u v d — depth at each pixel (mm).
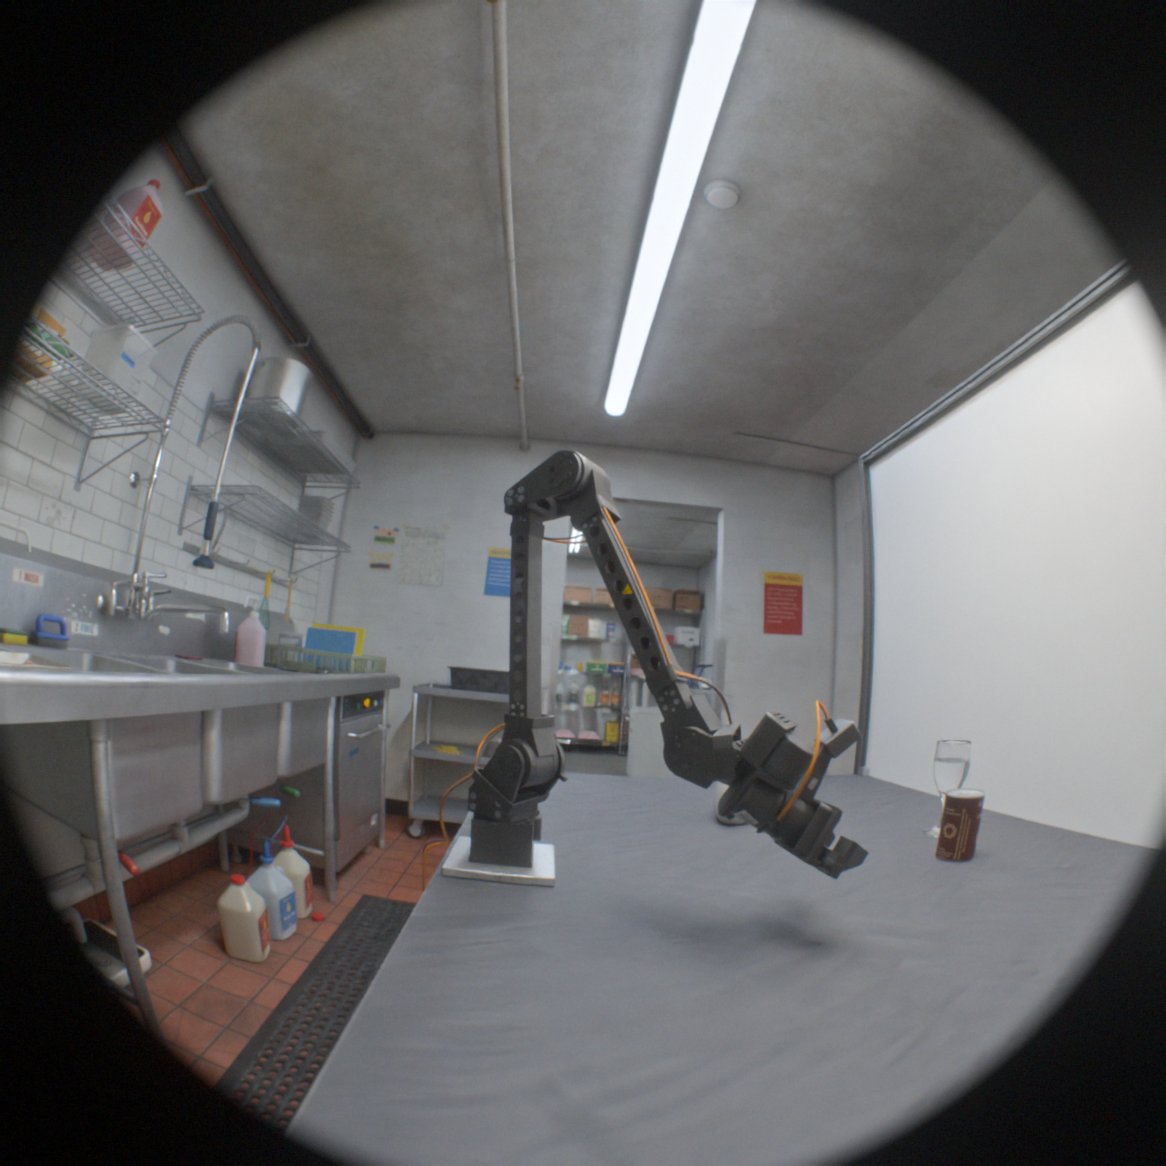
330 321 2153
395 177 1327
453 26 765
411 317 2175
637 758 4572
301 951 1330
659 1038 338
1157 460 557
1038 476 918
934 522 1349
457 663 3334
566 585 6876
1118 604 675
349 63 826
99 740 643
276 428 2022
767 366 2413
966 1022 275
